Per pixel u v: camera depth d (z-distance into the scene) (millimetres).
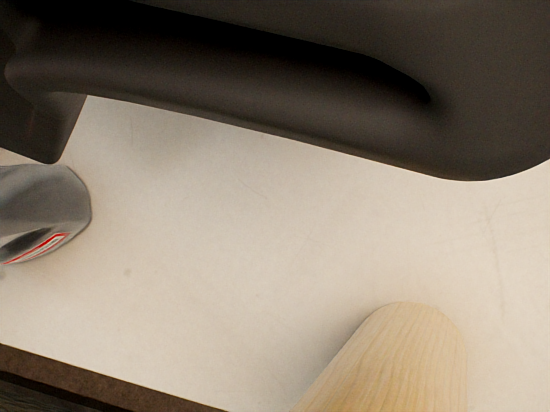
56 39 51
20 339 437
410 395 221
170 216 423
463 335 398
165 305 424
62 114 98
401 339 295
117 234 428
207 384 420
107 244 429
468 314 398
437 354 295
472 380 397
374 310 405
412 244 402
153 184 424
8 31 57
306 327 411
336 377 238
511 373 394
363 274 406
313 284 411
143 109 425
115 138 428
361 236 406
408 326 326
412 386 231
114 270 428
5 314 439
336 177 408
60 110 92
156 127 424
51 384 1209
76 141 432
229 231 418
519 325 394
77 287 432
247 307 416
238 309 417
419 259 402
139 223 426
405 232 403
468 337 398
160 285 424
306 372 411
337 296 408
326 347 409
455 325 399
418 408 212
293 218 412
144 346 425
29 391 1164
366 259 406
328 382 234
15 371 1218
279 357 413
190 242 421
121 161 427
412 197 402
